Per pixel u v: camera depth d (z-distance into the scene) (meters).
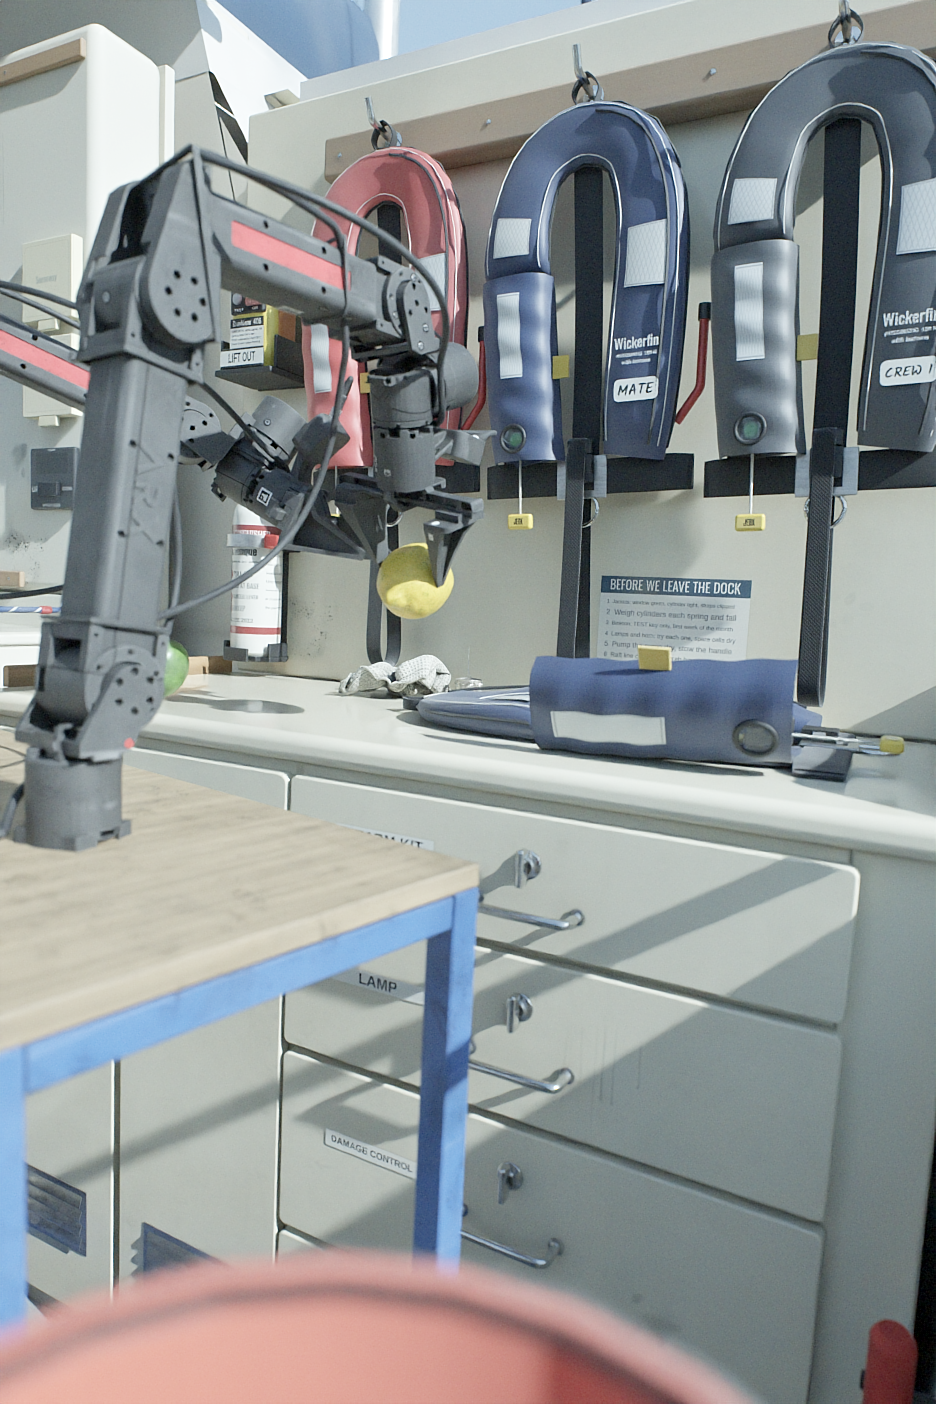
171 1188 1.027
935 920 0.655
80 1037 0.391
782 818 0.682
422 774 0.830
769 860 0.690
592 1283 0.787
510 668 1.307
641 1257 0.764
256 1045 0.950
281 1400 0.130
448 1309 0.127
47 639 0.610
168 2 1.611
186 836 0.634
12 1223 0.375
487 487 1.250
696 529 1.168
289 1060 0.931
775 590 1.129
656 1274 0.759
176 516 0.725
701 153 1.131
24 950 0.427
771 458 1.065
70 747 0.578
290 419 0.974
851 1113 0.692
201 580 1.678
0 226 1.509
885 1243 0.688
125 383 0.590
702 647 1.176
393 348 0.803
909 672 1.065
